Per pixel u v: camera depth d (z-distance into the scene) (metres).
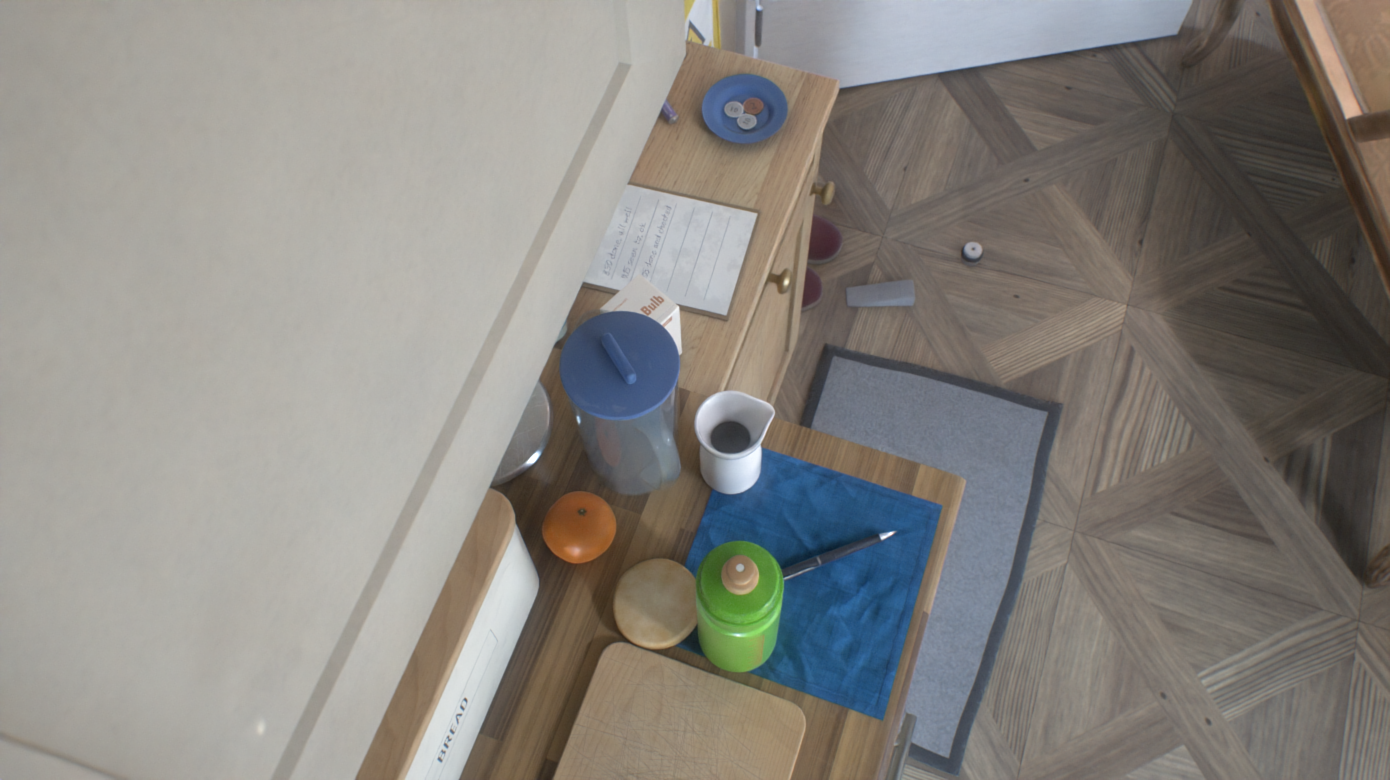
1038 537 2.149
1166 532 2.147
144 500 0.373
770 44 2.428
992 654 2.057
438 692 0.979
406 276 0.505
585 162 0.667
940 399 2.265
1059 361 2.300
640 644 1.165
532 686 1.165
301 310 0.430
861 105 2.576
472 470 0.638
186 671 0.429
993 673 2.048
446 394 0.589
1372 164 1.942
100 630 0.371
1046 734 2.003
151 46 0.315
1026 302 2.357
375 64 0.429
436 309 0.546
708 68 1.641
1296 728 1.996
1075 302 2.354
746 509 1.236
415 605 0.616
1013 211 2.449
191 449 0.389
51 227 0.300
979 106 2.565
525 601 1.165
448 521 0.626
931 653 2.059
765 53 2.449
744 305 1.479
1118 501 2.174
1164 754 1.984
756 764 1.117
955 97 2.577
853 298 2.364
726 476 1.204
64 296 0.312
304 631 0.514
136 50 0.310
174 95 0.330
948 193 2.472
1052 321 2.337
